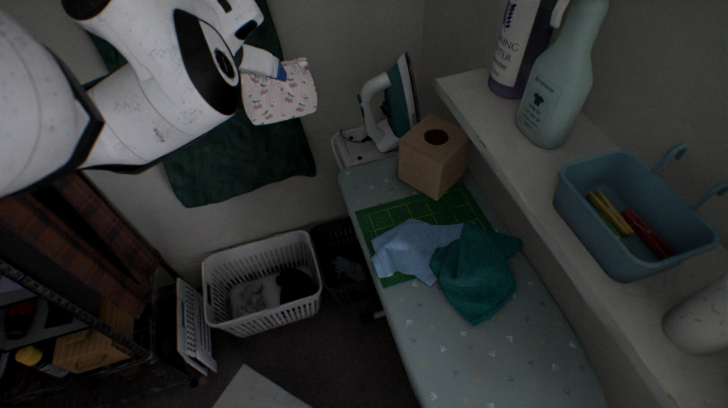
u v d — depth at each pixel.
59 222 0.911
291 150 1.265
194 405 1.489
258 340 1.636
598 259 0.455
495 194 0.994
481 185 1.057
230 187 1.287
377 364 1.558
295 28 1.041
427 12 1.096
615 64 0.551
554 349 0.741
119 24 0.340
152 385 1.441
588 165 0.491
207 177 1.209
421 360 0.738
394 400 1.474
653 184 0.467
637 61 0.518
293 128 1.166
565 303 0.824
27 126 0.183
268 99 0.682
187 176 1.182
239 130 1.125
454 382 0.711
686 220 0.438
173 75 0.359
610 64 0.559
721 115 0.437
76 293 0.993
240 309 1.634
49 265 0.926
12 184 0.194
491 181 0.996
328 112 1.288
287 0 0.980
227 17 0.463
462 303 0.792
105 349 1.146
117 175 1.221
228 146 1.168
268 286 1.785
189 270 1.676
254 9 0.466
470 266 0.810
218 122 0.411
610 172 0.514
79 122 0.357
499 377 0.714
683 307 0.385
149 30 0.349
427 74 1.213
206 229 1.541
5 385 1.438
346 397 1.487
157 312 1.568
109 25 0.339
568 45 0.484
